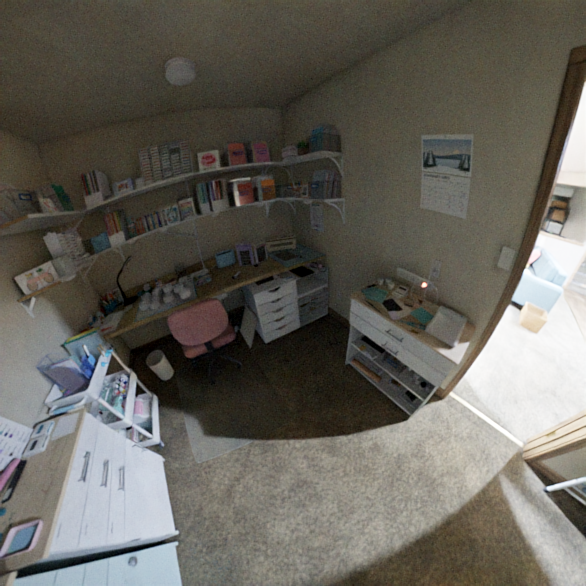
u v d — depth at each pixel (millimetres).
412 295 1188
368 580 317
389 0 276
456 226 804
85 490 270
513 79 262
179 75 581
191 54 512
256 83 973
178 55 490
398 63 559
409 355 957
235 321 2308
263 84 1003
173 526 482
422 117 661
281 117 1630
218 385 1520
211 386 1507
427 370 858
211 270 1904
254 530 555
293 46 590
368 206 1307
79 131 696
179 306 1368
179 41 408
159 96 783
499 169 482
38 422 357
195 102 1049
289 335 2046
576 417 359
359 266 1630
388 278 1327
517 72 239
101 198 929
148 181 1121
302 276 1861
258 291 1692
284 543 499
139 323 1204
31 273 479
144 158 1012
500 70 275
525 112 291
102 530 225
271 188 1746
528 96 256
